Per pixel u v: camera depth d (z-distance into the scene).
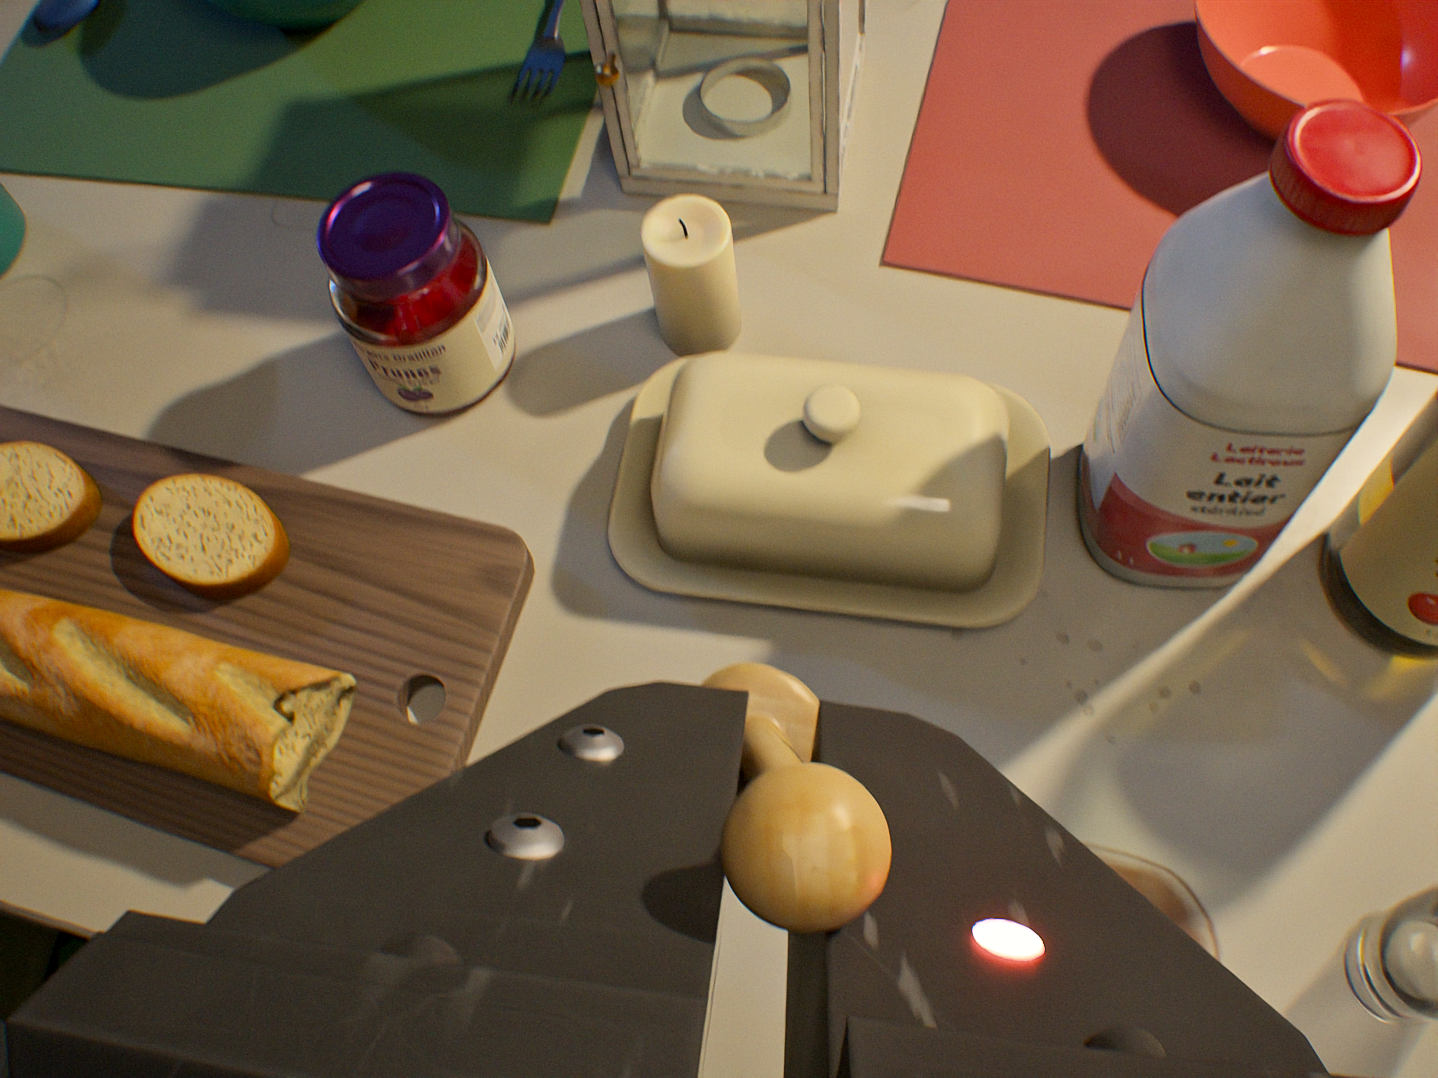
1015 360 0.590
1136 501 0.476
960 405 0.511
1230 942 0.471
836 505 0.498
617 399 0.595
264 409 0.607
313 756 0.508
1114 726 0.512
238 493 0.551
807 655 0.534
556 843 0.097
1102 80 0.659
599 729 0.118
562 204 0.649
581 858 0.096
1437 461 0.421
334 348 0.620
